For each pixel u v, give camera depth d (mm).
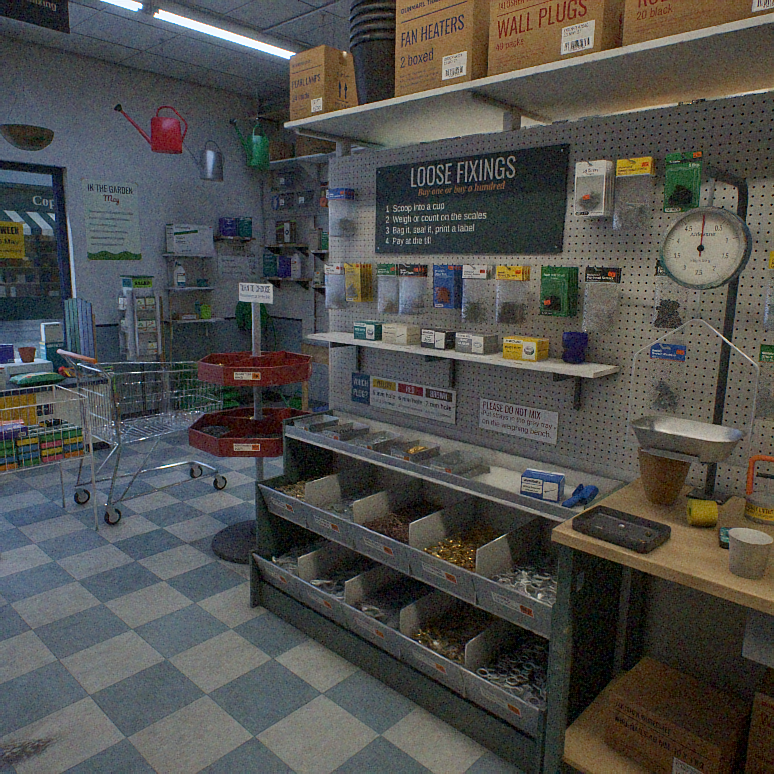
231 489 4393
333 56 2516
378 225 2736
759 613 1331
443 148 2462
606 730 1801
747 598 1323
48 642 2602
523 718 1946
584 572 1926
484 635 2145
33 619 2767
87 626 2721
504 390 2407
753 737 1608
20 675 2393
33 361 5112
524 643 2274
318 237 6106
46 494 4239
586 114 2358
